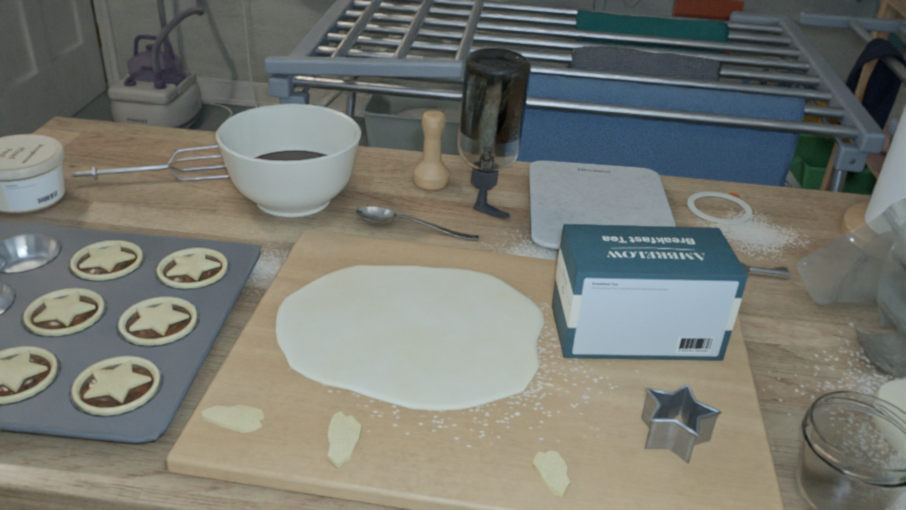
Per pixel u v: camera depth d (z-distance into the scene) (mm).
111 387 627
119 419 608
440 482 579
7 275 753
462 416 636
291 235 876
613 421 640
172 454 588
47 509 585
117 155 1011
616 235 702
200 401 635
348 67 1145
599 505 569
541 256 866
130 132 1068
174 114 3069
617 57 1315
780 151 1217
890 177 891
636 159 1249
